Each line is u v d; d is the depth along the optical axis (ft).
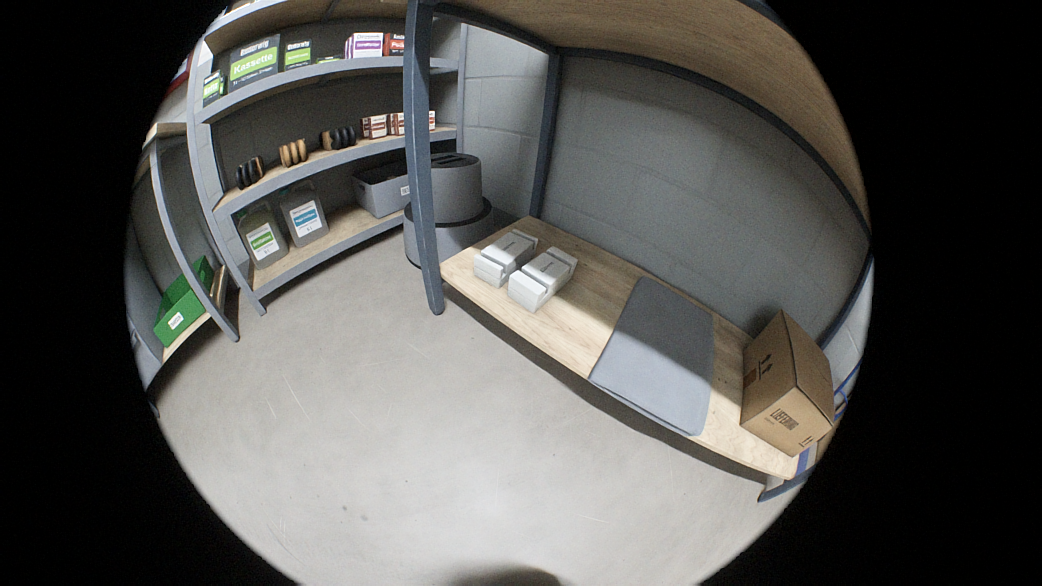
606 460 1.317
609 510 0.949
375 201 3.033
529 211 3.187
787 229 1.034
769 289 1.386
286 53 1.040
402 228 3.794
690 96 1.317
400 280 2.810
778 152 0.834
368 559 0.450
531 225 2.985
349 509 0.796
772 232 1.211
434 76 3.232
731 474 0.761
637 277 2.301
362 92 2.759
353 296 2.514
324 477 0.941
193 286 0.895
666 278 2.427
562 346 1.612
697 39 0.533
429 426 1.530
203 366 1.018
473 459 1.355
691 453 1.169
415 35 0.846
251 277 1.979
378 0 1.381
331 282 2.649
